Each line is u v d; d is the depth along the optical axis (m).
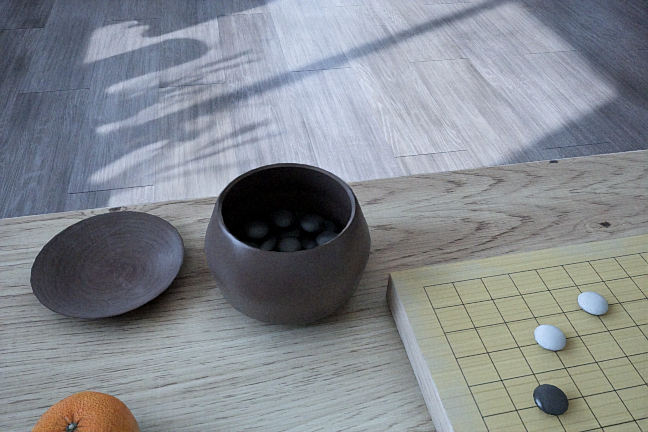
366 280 0.464
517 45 1.838
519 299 0.413
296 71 1.674
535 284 0.425
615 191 0.558
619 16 2.034
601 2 2.129
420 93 1.595
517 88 1.629
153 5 2.013
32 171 1.294
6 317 0.429
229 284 0.395
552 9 2.068
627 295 0.419
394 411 0.378
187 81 1.616
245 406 0.379
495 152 1.390
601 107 1.561
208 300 0.445
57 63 1.679
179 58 1.719
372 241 0.498
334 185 0.446
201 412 0.375
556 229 0.515
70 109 1.493
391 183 0.560
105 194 1.240
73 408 0.327
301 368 0.401
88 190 1.249
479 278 0.428
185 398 0.382
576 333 0.392
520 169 0.581
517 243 0.500
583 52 1.811
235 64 1.698
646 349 0.383
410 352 0.401
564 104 1.568
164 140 1.397
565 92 1.618
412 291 0.417
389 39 1.850
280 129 1.444
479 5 2.080
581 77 1.687
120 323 0.427
